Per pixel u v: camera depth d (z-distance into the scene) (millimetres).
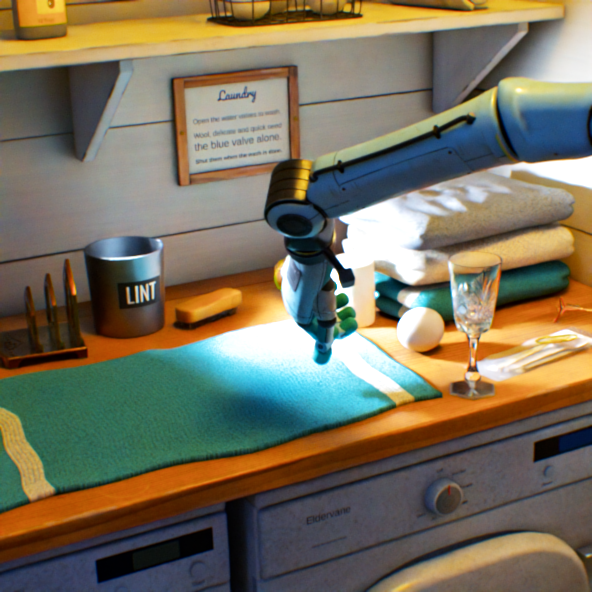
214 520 1430
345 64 2088
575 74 1912
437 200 1849
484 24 1836
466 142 1236
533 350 1681
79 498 1326
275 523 1450
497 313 1857
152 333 1820
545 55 1970
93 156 1869
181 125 1959
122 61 1634
